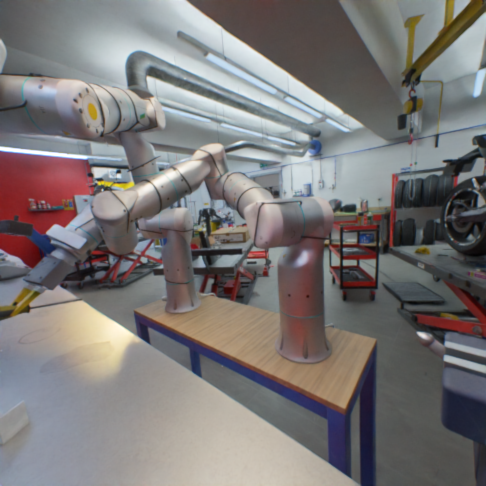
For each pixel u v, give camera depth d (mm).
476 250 1843
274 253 6022
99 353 489
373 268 4135
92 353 491
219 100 3543
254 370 634
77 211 6247
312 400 534
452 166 2106
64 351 507
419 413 1383
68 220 6221
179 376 402
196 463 264
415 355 1862
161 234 978
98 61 3003
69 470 270
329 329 780
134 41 2701
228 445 280
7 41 2619
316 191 6368
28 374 443
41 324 649
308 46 1814
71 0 2179
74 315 690
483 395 143
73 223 716
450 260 1887
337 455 516
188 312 997
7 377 441
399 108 3311
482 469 146
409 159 4962
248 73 2712
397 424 1326
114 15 2354
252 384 1690
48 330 610
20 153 5503
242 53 3035
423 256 2061
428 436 1256
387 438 1256
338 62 2059
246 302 3011
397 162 5101
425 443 1223
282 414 1433
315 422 1367
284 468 252
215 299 1115
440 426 1304
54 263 654
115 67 3137
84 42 2680
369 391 713
